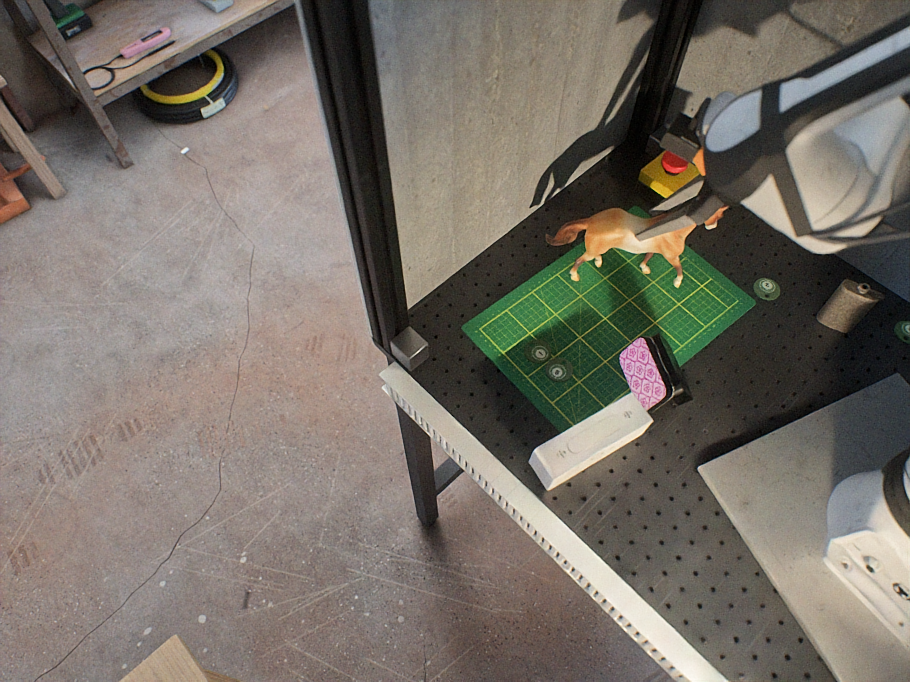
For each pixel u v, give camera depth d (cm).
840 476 87.0
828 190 61.3
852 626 78.2
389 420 190.0
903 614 77.9
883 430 90.1
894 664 76.2
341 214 227.1
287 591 167.5
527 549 172.1
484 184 94.0
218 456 185.1
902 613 77.9
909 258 97.0
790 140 58.3
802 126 57.3
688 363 96.5
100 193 232.8
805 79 58.1
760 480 86.9
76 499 179.7
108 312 208.7
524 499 87.3
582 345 97.9
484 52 75.6
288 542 173.5
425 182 83.6
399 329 95.9
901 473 72.7
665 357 90.4
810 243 66.3
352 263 217.0
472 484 180.6
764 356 97.0
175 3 235.7
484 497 178.8
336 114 63.5
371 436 187.6
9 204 223.7
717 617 79.8
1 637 163.0
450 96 76.3
